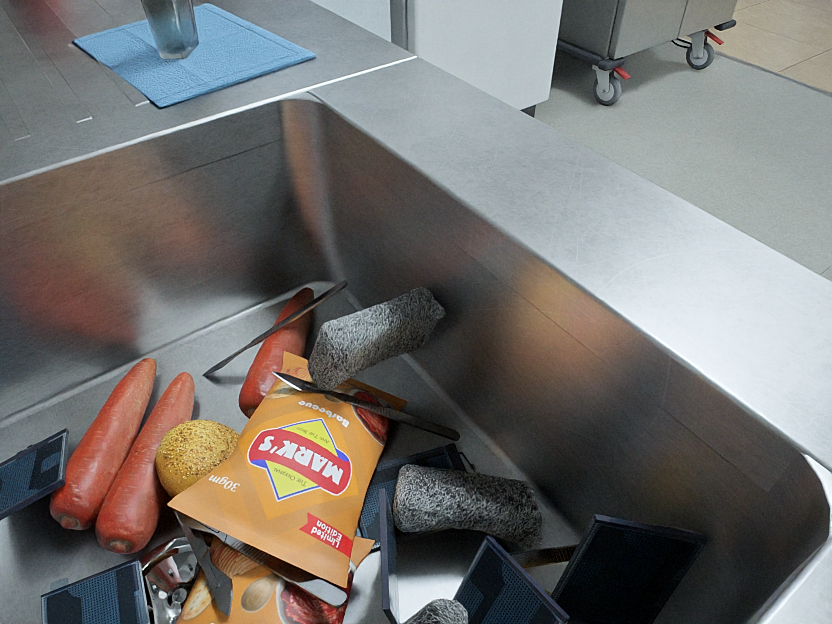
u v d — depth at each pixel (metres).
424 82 0.499
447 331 0.467
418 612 0.346
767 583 0.266
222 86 0.494
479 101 0.473
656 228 0.354
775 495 0.266
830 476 0.237
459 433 0.490
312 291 0.588
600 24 2.224
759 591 0.272
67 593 0.389
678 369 0.284
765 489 0.270
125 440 0.456
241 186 0.508
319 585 0.346
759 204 1.950
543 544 0.422
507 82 2.027
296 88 0.492
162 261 0.503
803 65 2.780
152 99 0.477
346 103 0.471
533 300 0.356
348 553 0.368
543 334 0.365
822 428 0.252
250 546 0.376
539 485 0.449
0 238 0.415
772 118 2.387
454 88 0.490
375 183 0.462
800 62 2.808
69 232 0.442
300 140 0.508
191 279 0.531
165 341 0.552
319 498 0.378
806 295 0.312
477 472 0.461
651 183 0.389
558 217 0.362
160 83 0.497
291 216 0.557
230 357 0.529
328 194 0.538
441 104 0.470
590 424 0.364
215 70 0.513
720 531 0.307
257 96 0.482
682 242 0.344
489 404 0.461
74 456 0.433
